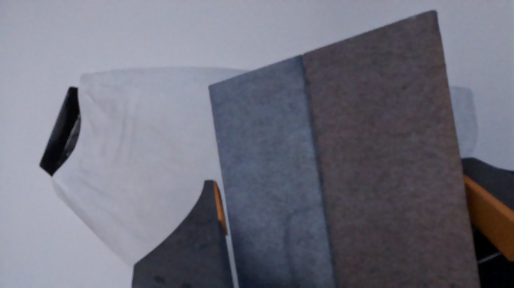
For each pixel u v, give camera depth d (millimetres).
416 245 58
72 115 290
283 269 80
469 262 53
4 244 517
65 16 312
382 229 62
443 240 55
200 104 148
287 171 76
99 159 254
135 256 190
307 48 132
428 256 57
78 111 290
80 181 260
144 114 184
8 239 497
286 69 73
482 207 51
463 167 55
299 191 74
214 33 170
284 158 76
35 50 380
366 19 116
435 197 55
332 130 67
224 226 87
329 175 68
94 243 280
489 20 92
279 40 142
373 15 114
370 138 62
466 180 54
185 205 161
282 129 75
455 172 53
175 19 193
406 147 57
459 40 97
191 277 76
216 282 71
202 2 176
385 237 61
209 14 172
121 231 200
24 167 425
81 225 299
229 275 74
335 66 65
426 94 54
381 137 60
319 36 128
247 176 85
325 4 126
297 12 135
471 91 91
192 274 77
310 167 71
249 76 81
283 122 75
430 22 53
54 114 341
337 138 66
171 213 169
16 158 452
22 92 422
